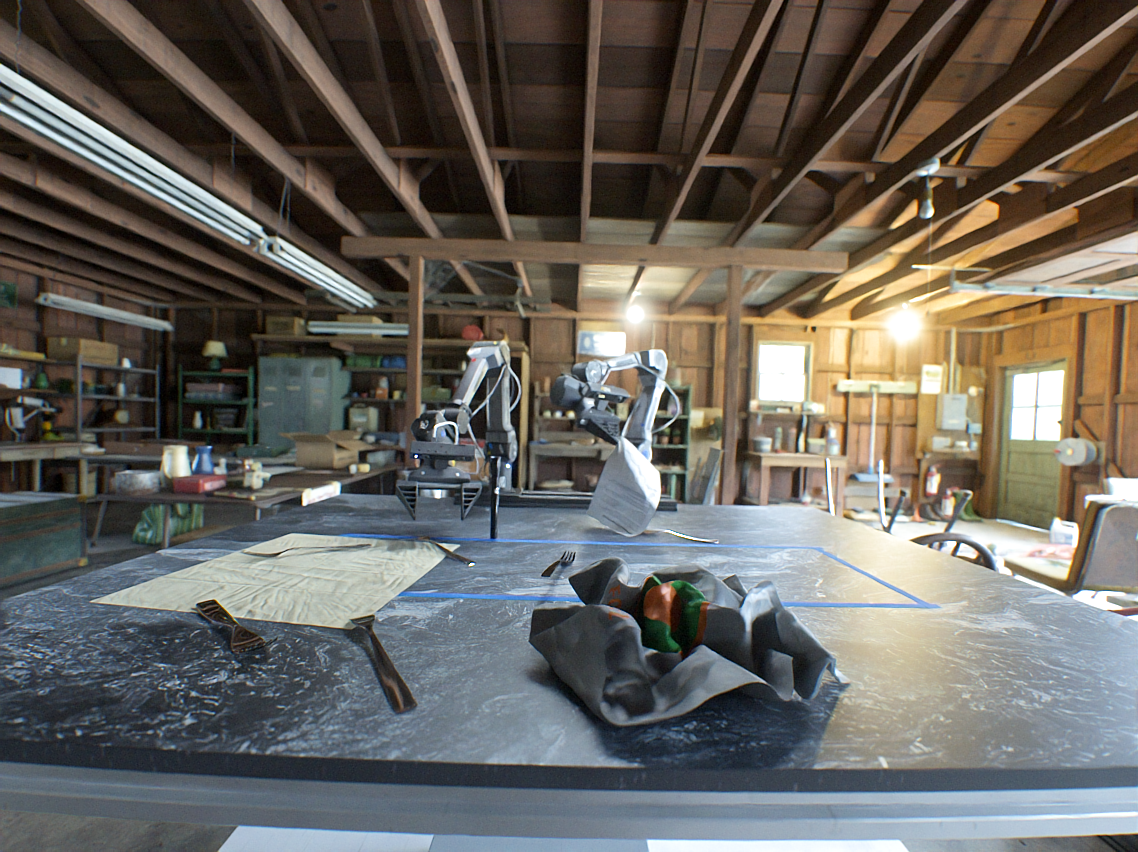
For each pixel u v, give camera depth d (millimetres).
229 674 400
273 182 4146
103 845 1084
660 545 884
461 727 343
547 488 5461
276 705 360
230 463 3369
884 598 629
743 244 3769
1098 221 2950
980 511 5753
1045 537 4720
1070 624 547
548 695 388
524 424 5446
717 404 5866
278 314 5886
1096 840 1152
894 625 542
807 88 3183
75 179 3047
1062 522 4332
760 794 319
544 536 928
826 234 3218
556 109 3411
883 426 5852
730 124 3470
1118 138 3309
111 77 3245
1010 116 3288
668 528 1031
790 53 2973
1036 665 448
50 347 4540
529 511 1179
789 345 5816
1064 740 336
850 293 4837
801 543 926
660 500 1236
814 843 921
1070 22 1574
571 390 1069
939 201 2900
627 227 3523
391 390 5811
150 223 3633
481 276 4859
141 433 5774
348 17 2861
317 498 2397
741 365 5801
